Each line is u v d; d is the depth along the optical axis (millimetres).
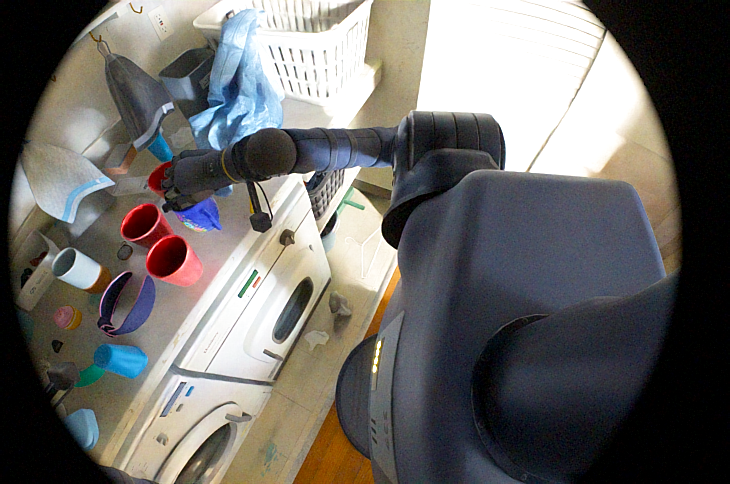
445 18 695
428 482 119
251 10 765
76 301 689
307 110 973
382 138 536
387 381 213
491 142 251
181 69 921
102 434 530
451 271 158
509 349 115
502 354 118
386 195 1837
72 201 638
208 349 731
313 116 955
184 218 676
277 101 896
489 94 831
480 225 167
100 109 854
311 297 1251
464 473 111
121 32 798
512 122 887
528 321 137
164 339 630
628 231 157
